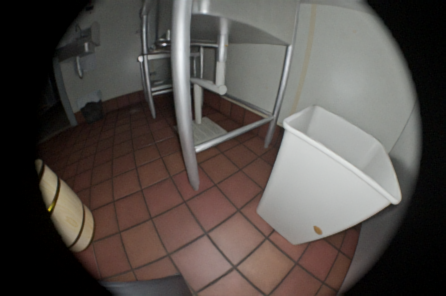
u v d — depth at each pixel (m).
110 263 0.175
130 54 0.986
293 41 0.418
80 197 0.320
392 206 0.125
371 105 0.302
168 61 1.342
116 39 0.776
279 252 0.309
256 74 0.735
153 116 0.999
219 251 0.318
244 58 0.753
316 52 0.415
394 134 0.232
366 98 0.313
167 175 0.558
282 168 0.261
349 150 0.305
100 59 0.767
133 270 0.194
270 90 0.703
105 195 0.388
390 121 0.240
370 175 0.197
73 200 0.194
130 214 0.362
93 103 0.810
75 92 0.701
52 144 0.503
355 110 0.371
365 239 0.153
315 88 0.494
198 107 0.786
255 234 0.372
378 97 0.265
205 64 1.115
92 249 0.178
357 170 0.124
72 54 0.382
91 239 0.202
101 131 0.789
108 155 0.591
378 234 0.117
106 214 0.321
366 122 0.340
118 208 0.364
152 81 1.247
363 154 0.265
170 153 0.686
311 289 0.164
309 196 0.221
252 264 0.280
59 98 1.795
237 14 0.216
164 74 1.404
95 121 0.907
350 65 0.320
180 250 0.301
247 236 0.366
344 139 0.314
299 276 0.220
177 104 0.279
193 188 0.506
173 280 0.154
